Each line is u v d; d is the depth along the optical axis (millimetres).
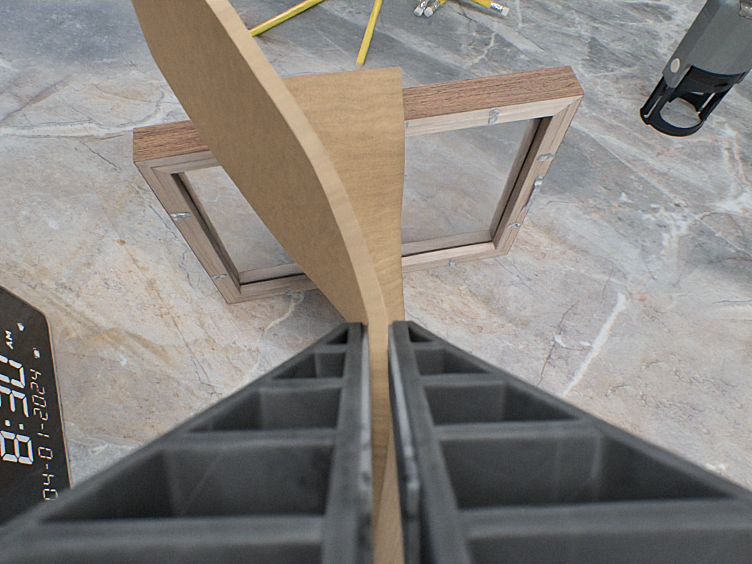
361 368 74
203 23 96
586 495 55
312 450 53
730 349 359
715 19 353
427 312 369
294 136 89
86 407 337
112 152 429
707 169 427
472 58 480
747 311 371
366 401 64
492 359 354
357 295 114
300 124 87
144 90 459
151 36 144
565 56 483
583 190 416
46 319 358
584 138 440
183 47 122
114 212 403
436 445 51
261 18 502
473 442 53
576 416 57
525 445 53
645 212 408
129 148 431
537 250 392
